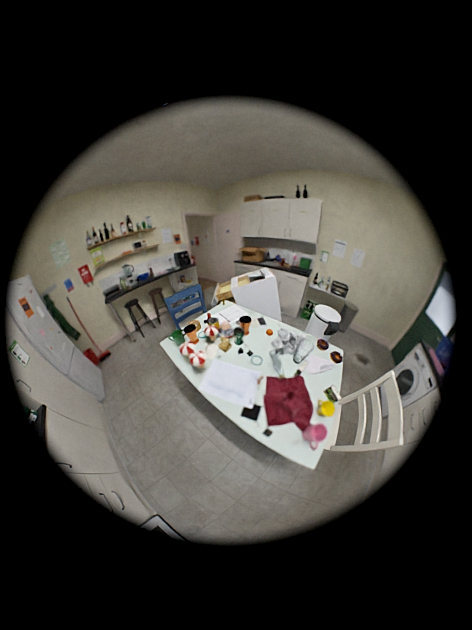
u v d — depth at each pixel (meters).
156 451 0.632
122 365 1.404
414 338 0.573
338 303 1.804
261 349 0.746
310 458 0.242
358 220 0.855
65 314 0.868
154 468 0.485
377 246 0.837
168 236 1.886
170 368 1.429
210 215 2.318
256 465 0.584
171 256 2.138
